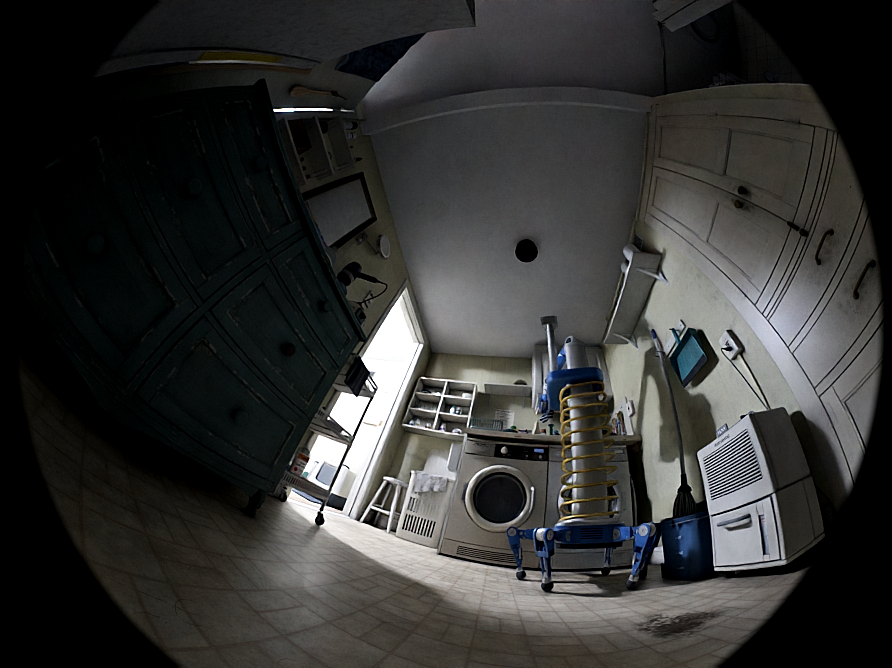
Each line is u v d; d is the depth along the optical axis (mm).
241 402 457
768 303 371
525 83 1048
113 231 142
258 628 74
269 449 521
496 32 820
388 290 2037
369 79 1011
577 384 1123
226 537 225
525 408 2338
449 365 2977
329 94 873
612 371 1988
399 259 2200
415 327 2700
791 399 240
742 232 464
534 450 1442
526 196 1622
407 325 2716
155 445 319
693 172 671
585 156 1284
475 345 2905
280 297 588
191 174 273
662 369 1146
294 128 765
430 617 252
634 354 1563
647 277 1280
